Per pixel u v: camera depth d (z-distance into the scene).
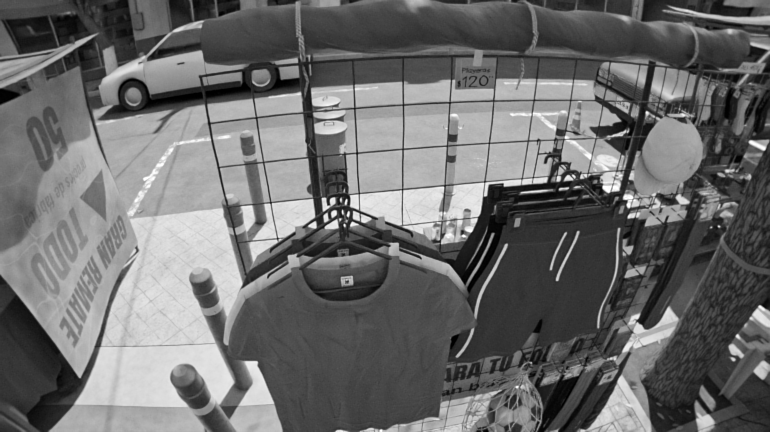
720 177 2.867
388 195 4.230
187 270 3.269
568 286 0.980
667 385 2.035
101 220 2.787
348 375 0.998
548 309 1.010
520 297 0.971
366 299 0.852
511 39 0.774
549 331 1.065
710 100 2.628
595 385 1.487
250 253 2.708
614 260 0.971
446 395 1.496
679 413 1.994
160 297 2.987
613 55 0.838
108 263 2.871
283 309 0.852
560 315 1.039
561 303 1.006
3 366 1.710
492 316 0.984
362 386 1.047
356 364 0.980
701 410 1.986
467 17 0.735
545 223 0.865
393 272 0.832
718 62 0.856
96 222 2.711
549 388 1.429
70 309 2.203
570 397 1.525
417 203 4.095
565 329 1.086
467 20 0.736
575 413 1.643
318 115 4.551
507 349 1.077
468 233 2.829
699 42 0.817
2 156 1.708
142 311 2.846
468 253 1.030
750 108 2.860
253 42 0.696
